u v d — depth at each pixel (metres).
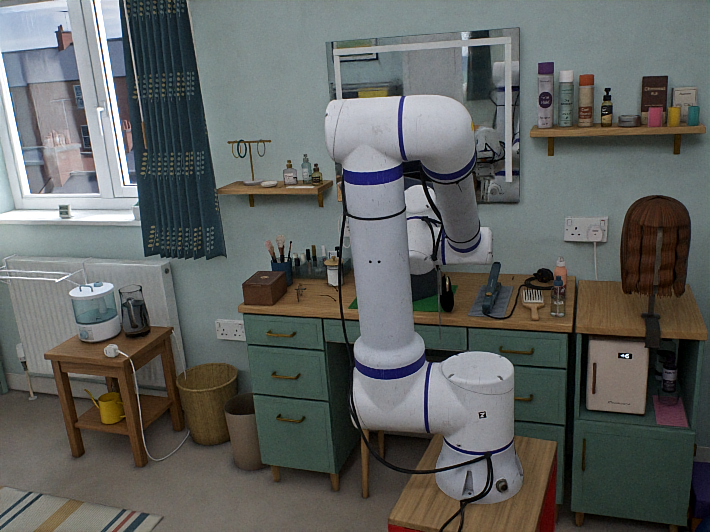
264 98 2.661
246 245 2.891
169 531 2.418
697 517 2.179
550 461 1.594
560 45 2.268
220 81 2.698
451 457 1.490
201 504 2.557
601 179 2.357
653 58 2.191
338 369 2.495
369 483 2.616
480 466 1.456
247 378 3.105
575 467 2.191
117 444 3.011
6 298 3.437
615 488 2.168
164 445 2.978
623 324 2.027
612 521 2.309
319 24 2.503
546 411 2.163
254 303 2.404
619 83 2.246
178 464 2.828
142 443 2.812
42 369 3.364
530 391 2.159
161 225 2.762
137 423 2.776
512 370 1.444
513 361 2.148
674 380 2.250
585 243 2.441
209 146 2.626
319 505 2.506
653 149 2.275
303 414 2.468
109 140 3.167
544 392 2.145
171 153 2.657
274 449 2.560
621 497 2.171
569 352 2.379
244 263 2.922
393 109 1.227
